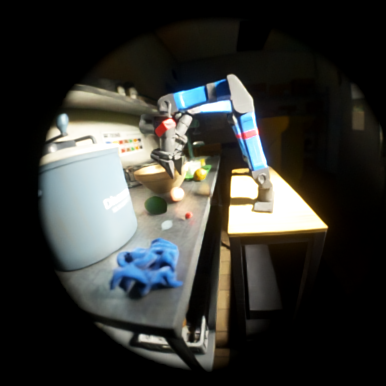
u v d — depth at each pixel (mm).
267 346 773
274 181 865
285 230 451
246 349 779
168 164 554
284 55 2883
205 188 800
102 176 352
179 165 626
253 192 754
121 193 420
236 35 2254
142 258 305
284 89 2816
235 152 3721
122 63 1213
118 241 400
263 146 2447
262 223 499
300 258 1377
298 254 1427
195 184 890
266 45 2654
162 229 479
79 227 316
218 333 898
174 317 225
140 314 231
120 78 1205
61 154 267
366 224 1343
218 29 2034
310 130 3088
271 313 789
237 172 1162
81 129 836
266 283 936
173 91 2827
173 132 543
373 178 1218
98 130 978
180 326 232
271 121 2177
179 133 779
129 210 457
